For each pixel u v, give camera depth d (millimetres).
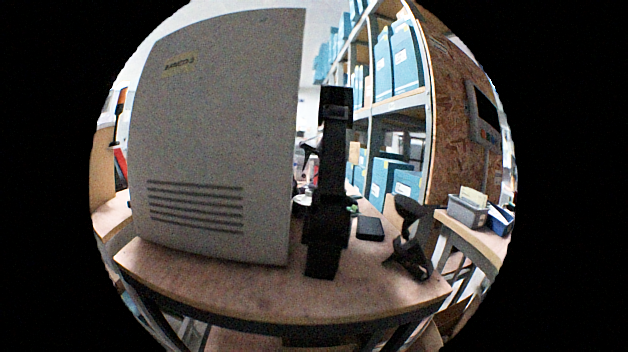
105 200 387
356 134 1709
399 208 351
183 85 301
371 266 400
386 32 700
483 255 265
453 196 410
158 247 366
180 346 350
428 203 498
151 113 307
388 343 375
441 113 445
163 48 271
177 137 322
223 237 364
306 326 267
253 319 256
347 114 474
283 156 337
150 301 313
